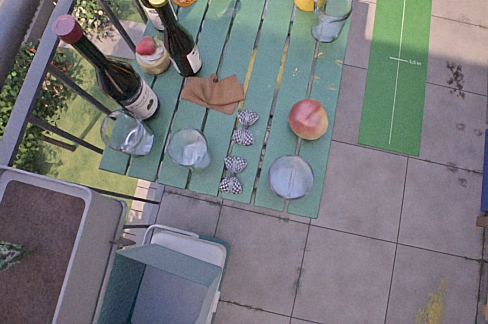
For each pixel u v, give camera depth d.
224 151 0.646
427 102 1.409
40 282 0.394
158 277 0.956
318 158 0.635
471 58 1.451
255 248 1.295
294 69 0.679
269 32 0.702
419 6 1.513
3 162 0.460
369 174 1.346
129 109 0.585
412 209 1.309
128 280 0.847
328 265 1.272
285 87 0.671
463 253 1.264
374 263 1.268
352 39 1.486
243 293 1.258
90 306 0.470
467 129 1.377
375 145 1.368
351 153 1.368
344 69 1.454
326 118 0.593
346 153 1.369
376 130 1.382
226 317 1.239
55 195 0.418
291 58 0.685
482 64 1.443
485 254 1.260
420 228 1.292
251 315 1.239
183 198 1.346
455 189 1.321
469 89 1.418
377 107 1.405
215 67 0.688
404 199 1.319
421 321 1.213
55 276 0.396
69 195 0.418
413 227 1.293
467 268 1.250
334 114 0.654
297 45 0.692
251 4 0.720
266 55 0.689
